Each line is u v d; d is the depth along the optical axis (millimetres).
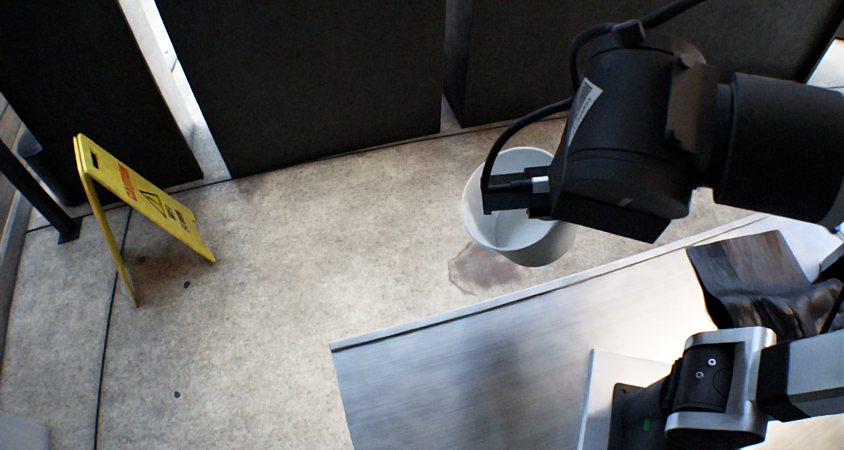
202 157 1900
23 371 1315
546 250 403
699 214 1710
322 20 1363
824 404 222
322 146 1827
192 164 1745
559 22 1613
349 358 492
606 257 1599
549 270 1572
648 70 160
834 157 123
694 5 157
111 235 1444
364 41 1476
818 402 223
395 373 482
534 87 1877
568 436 438
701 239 572
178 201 1760
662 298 527
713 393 303
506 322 515
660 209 177
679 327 504
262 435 1253
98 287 1528
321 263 1594
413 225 1684
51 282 1534
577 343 498
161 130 1558
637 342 496
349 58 1517
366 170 1839
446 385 474
